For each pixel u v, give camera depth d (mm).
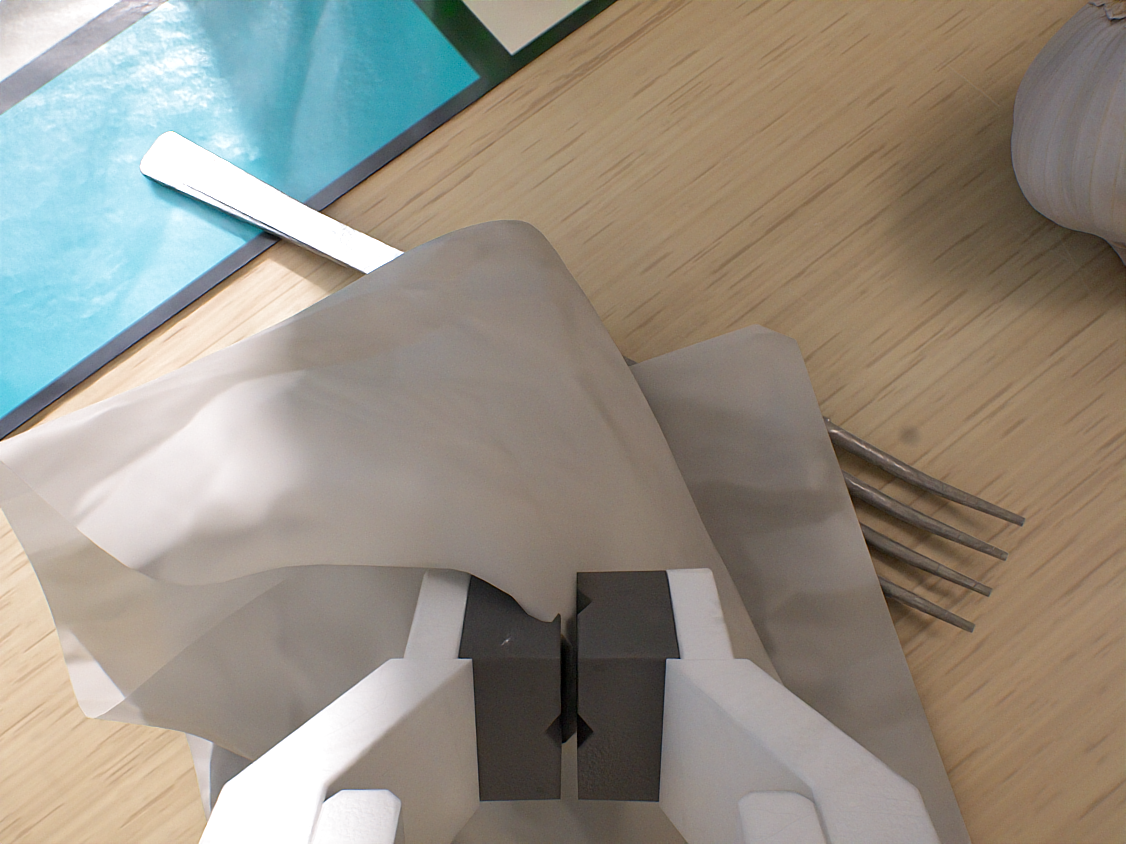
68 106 220
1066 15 194
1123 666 157
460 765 90
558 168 199
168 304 200
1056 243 180
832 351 180
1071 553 163
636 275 189
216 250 203
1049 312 176
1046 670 158
